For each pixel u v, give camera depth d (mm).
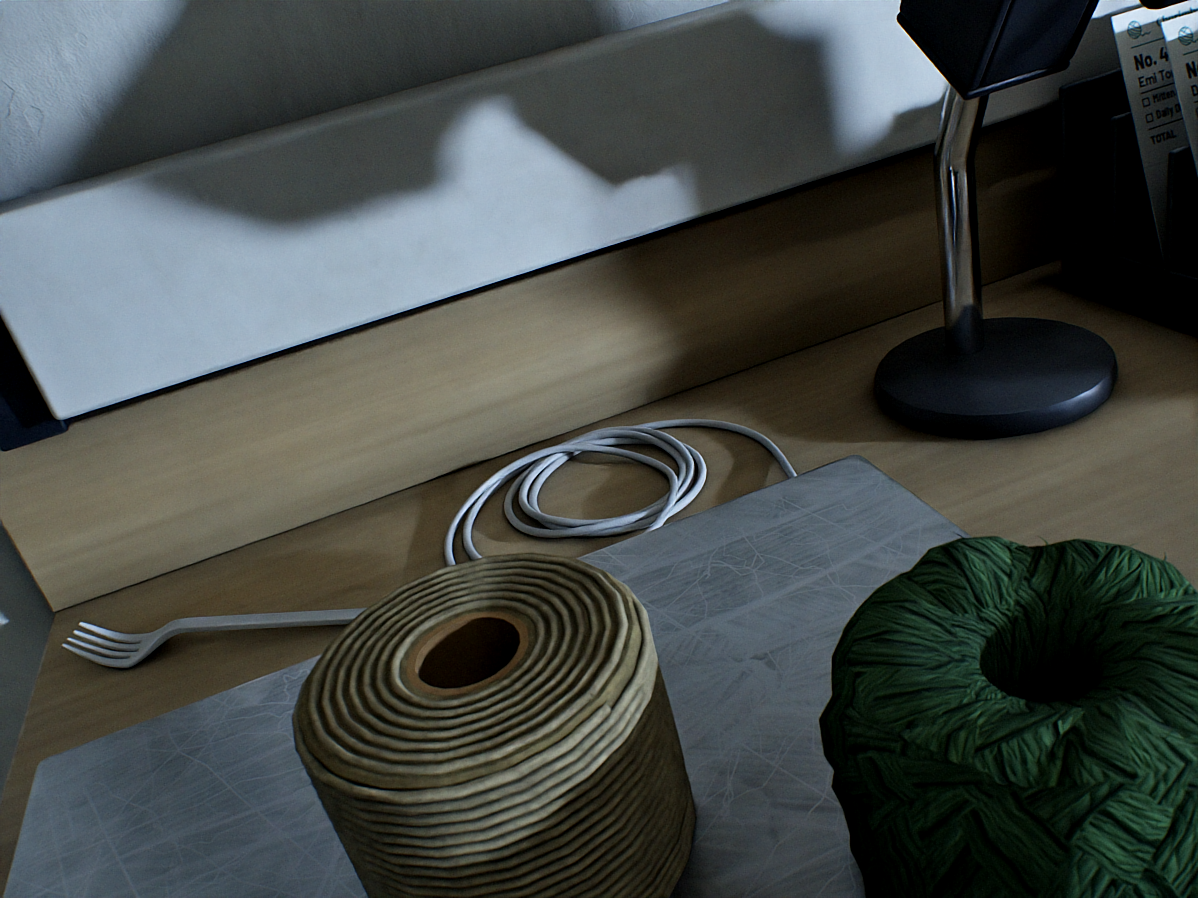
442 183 463
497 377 536
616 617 226
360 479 534
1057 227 611
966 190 470
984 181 583
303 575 490
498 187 472
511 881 205
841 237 568
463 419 539
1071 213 560
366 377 514
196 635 464
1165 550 370
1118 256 533
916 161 565
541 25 498
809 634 299
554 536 464
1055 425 455
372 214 459
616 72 469
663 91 479
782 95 498
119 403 489
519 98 460
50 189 449
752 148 503
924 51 423
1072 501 408
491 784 193
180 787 301
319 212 451
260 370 496
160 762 313
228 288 452
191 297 448
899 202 571
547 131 469
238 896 259
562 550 459
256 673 427
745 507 367
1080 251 557
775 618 309
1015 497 418
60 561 501
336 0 466
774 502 365
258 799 289
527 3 492
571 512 486
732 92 489
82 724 423
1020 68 406
